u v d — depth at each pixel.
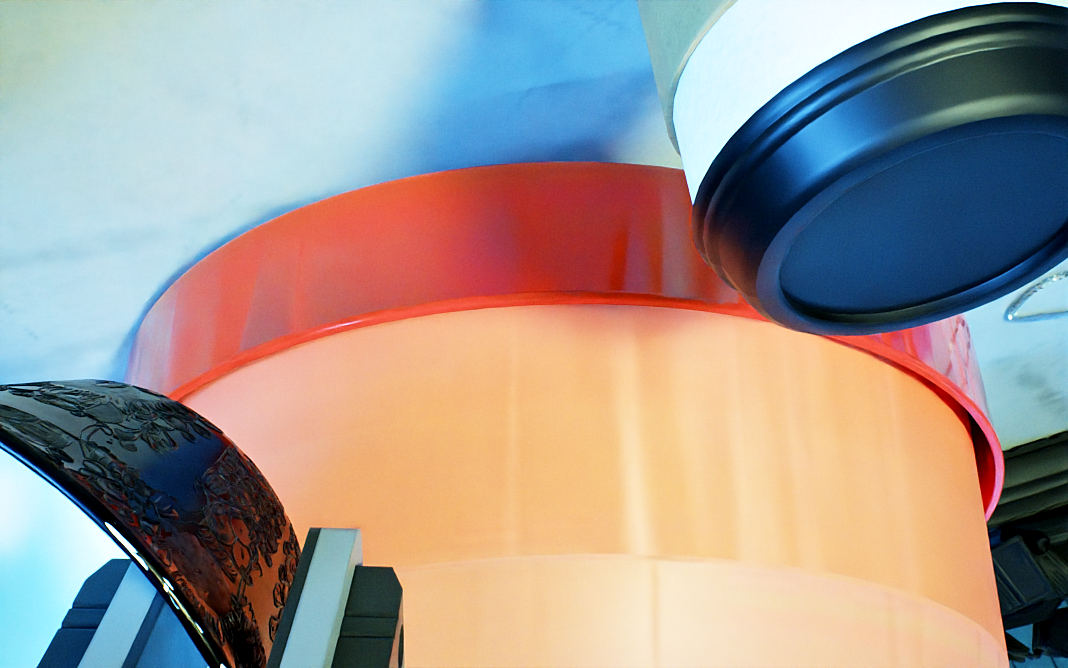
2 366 0.352
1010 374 0.534
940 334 0.316
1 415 0.169
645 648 0.247
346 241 0.291
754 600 0.255
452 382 0.272
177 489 0.178
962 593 0.290
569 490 0.258
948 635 0.281
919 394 0.309
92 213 0.308
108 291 0.336
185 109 0.286
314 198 0.324
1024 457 0.603
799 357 0.286
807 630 0.258
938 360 0.308
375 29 0.280
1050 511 0.593
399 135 0.312
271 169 0.311
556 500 0.257
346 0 0.271
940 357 0.310
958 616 0.286
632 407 0.268
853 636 0.262
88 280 0.330
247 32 0.272
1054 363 0.536
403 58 0.290
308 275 0.291
